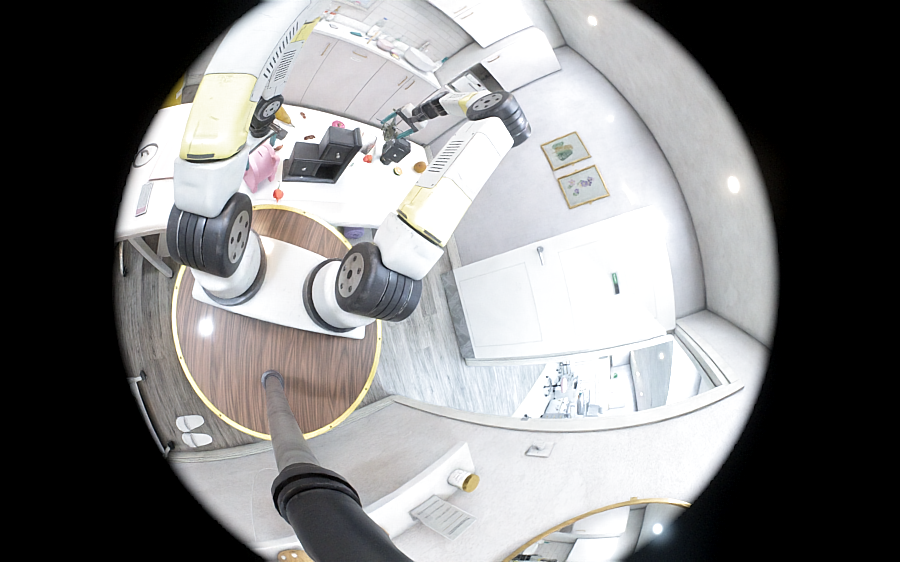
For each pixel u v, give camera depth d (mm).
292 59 135
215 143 76
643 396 2980
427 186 302
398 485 494
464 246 2243
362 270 299
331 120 728
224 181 115
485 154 304
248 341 292
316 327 388
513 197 1836
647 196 1034
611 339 1199
